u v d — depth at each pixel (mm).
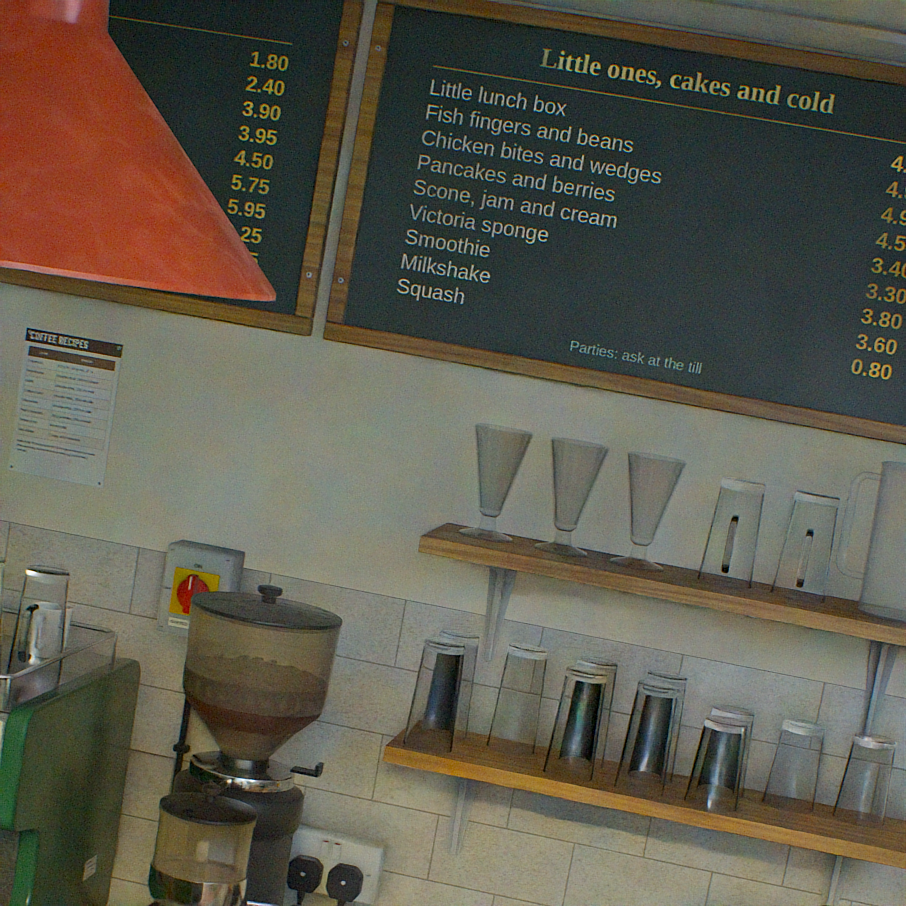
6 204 1100
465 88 3093
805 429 3100
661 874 3245
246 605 3000
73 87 1148
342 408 3214
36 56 1151
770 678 3168
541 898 3284
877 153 3008
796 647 3154
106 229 1114
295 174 3157
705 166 3052
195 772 3041
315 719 3043
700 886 3238
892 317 3041
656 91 3047
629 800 3031
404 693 3269
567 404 3155
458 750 3126
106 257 1106
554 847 3268
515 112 3086
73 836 3120
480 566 3217
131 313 3247
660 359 3108
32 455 3309
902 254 3024
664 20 3032
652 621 3185
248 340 3222
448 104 3101
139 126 1166
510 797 3267
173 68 3162
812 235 3042
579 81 3063
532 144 3090
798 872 3208
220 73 3152
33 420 3299
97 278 1098
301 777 3320
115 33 3169
